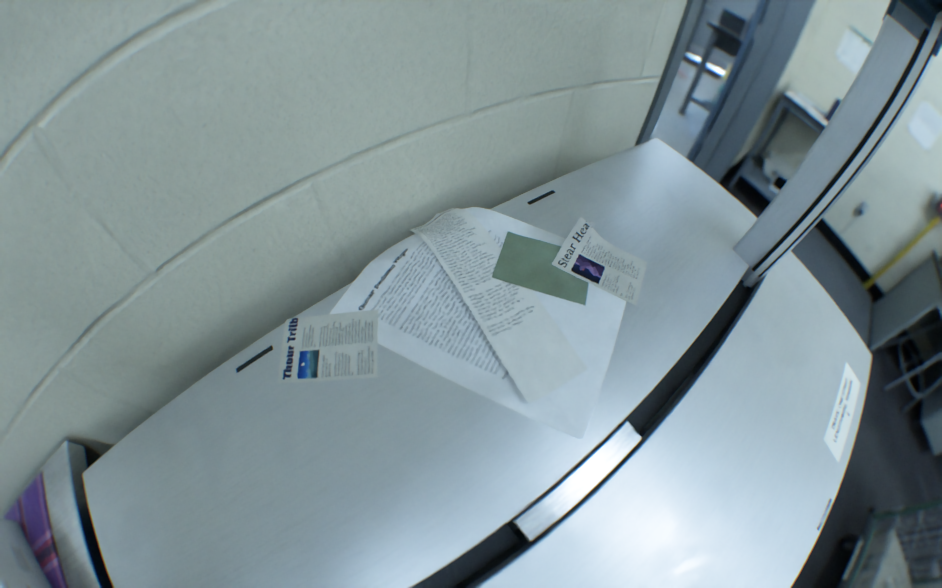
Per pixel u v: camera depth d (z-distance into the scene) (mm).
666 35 423
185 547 192
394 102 295
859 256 1435
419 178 402
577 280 356
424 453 265
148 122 149
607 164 474
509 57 325
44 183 96
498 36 293
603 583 210
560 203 419
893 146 837
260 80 194
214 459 242
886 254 1203
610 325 331
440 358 307
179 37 121
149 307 254
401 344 313
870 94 128
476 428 277
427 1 221
